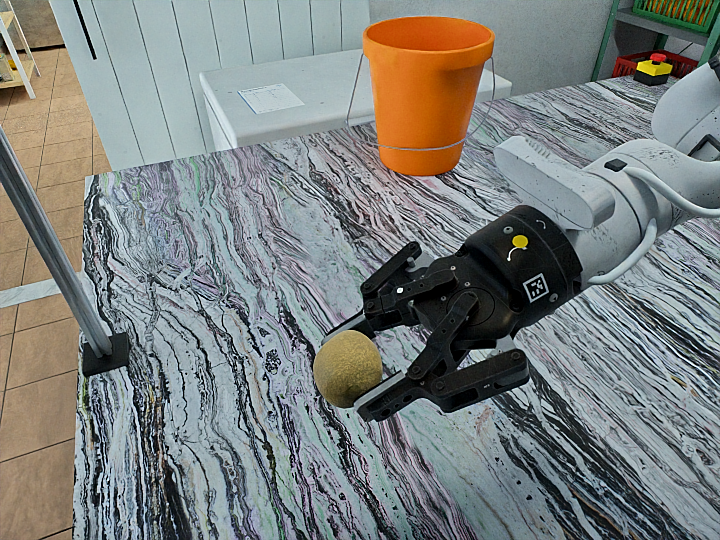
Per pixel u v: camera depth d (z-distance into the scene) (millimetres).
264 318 761
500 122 1299
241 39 1741
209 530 521
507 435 601
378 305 349
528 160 301
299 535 516
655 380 660
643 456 577
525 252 309
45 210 2601
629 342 712
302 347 715
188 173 1115
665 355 692
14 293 2102
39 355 1835
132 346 721
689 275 821
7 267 2239
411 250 374
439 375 319
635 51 2571
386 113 1011
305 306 780
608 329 732
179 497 549
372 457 582
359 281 823
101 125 1728
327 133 1263
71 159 3043
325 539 513
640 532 512
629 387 652
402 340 722
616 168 324
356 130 1274
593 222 272
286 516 531
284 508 538
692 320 743
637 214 316
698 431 600
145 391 660
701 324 736
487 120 1310
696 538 506
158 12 1593
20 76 3836
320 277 833
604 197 268
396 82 944
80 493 554
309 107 1412
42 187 2786
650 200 316
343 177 1089
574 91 1460
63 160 3035
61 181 2835
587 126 1273
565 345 709
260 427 615
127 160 1835
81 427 619
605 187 270
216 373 681
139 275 844
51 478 1467
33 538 1336
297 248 895
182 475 569
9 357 1831
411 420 620
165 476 568
